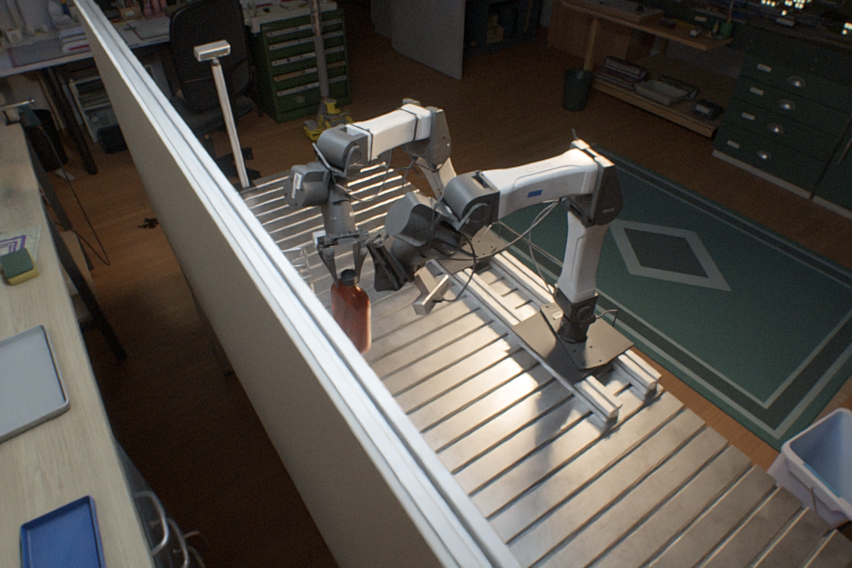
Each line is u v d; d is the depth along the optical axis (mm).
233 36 2653
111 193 3166
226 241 509
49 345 1125
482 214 796
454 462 1010
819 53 2724
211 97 2703
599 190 856
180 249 1171
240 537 1666
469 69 4674
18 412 999
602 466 1003
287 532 1680
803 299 2483
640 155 3527
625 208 3046
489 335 1253
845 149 2795
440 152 1109
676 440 1043
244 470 1839
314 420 470
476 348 1223
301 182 883
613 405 1065
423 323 1282
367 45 5151
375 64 4761
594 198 872
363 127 958
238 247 491
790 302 2467
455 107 4073
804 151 3009
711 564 866
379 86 4379
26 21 3106
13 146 1819
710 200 3116
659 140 3692
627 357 1160
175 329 2336
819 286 2552
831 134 2867
